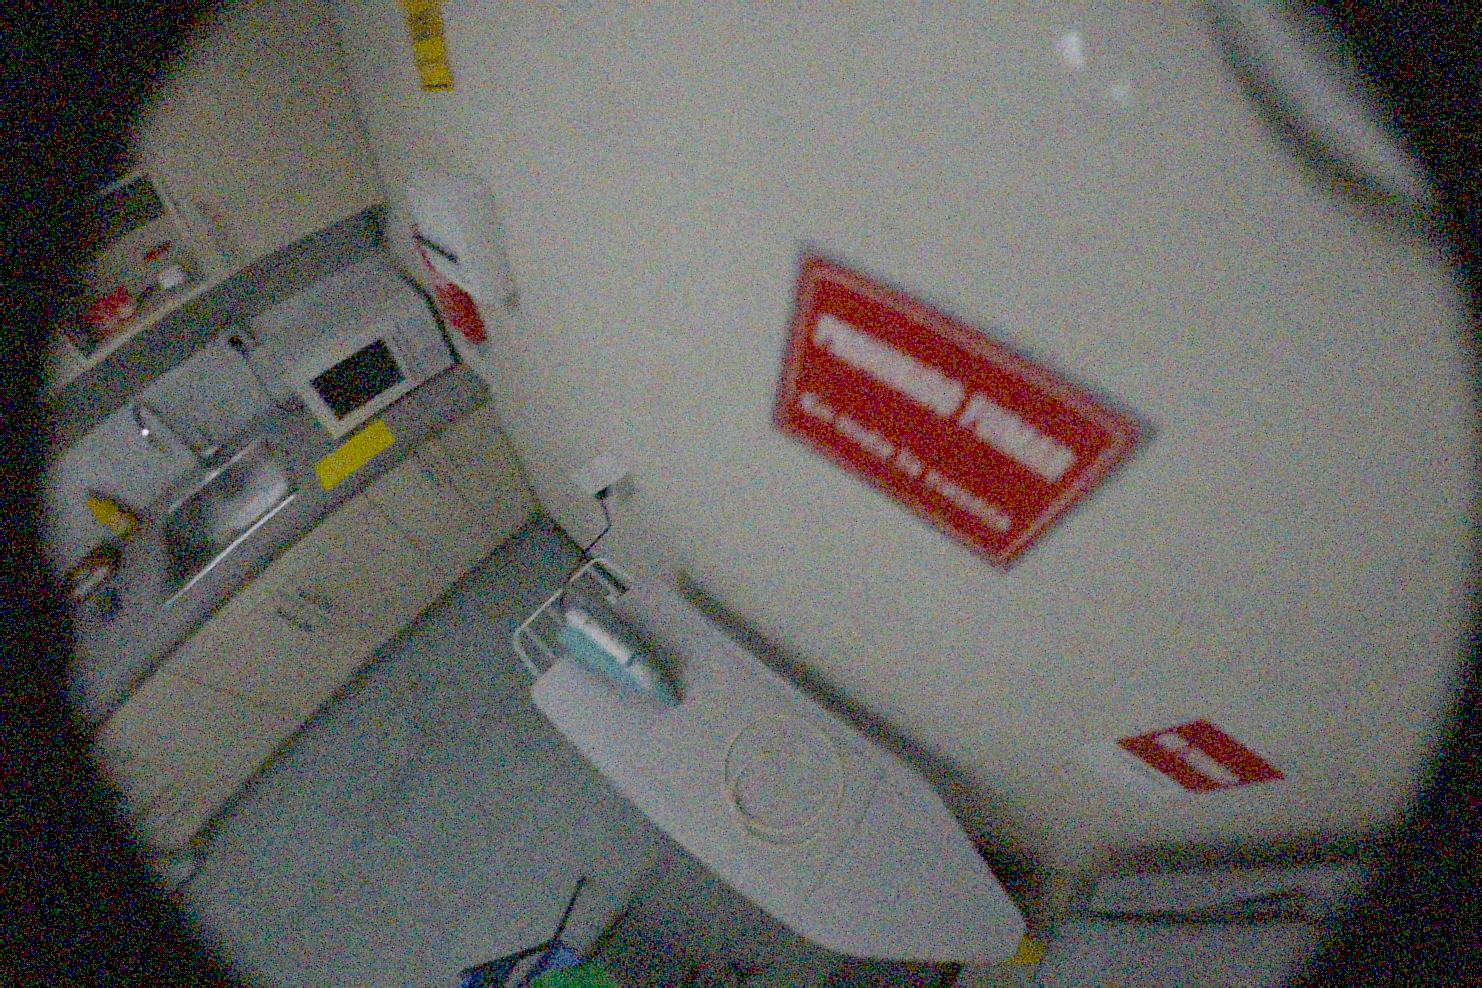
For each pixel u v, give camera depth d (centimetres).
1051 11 14.4
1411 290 9.8
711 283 42.5
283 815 97.6
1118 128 16.3
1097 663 40.6
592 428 87.5
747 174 32.1
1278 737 28.1
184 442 78.0
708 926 109.5
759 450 55.8
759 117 28.1
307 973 67.4
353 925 83.8
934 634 57.2
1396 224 9.1
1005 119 19.6
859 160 26.4
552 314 68.0
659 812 67.3
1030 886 104.0
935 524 43.8
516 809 123.4
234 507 96.8
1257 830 35.9
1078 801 61.8
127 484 67.4
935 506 42.3
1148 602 32.3
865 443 43.0
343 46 55.0
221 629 75.9
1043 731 55.1
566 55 32.6
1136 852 60.6
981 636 50.9
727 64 26.3
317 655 109.5
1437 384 10.3
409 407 114.3
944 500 41.0
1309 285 13.8
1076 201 20.1
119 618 55.5
